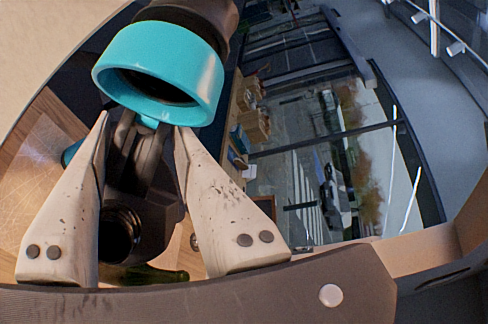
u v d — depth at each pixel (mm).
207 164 92
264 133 3073
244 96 3257
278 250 64
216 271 67
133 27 51
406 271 647
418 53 3151
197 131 3087
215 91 63
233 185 84
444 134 2251
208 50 58
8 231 325
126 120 106
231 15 70
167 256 796
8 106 149
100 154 91
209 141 2865
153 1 61
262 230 68
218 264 65
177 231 884
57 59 119
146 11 58
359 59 3401
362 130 2887
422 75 2873
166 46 50
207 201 77
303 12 5744
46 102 475
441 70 2748
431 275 760
